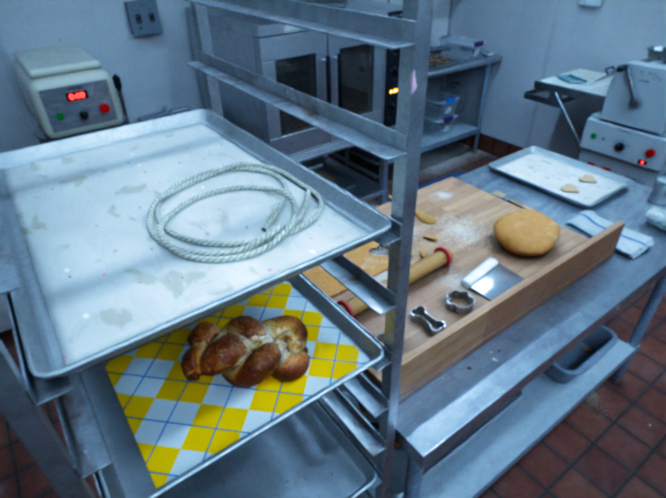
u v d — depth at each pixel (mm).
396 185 631
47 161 903
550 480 1778
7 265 406
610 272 1376
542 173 1917
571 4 3288
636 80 2521
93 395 762
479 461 1585
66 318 532
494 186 1841
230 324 801
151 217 699
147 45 2806
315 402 1175
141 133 1015
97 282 586
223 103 2818
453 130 4129
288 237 661
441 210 1646
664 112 2467
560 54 3474
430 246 1464
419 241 1489
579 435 1931
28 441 453
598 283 1335
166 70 2935
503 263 1383
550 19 3443
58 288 578
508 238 1384
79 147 955
